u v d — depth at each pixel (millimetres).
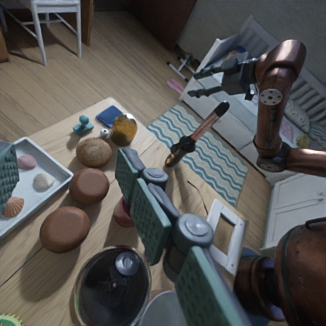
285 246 520
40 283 331
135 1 2479
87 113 557
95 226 418
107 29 2154
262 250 1589
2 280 312
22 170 399
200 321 50
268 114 429
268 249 1535
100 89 1641
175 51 2710
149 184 86
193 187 612
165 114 1891
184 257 63
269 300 607
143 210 81
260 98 396
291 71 364
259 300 600
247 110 1818
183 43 2631
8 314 288
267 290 614
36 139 450
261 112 437
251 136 1960
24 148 422
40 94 1339
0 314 293
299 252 468
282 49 380
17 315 301
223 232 574
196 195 602
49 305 323
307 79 2104
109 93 1669
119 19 2396
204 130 430
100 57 1852
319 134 2068
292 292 441
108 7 2413
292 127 2059
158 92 2024
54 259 357
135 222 90
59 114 1333
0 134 1089
